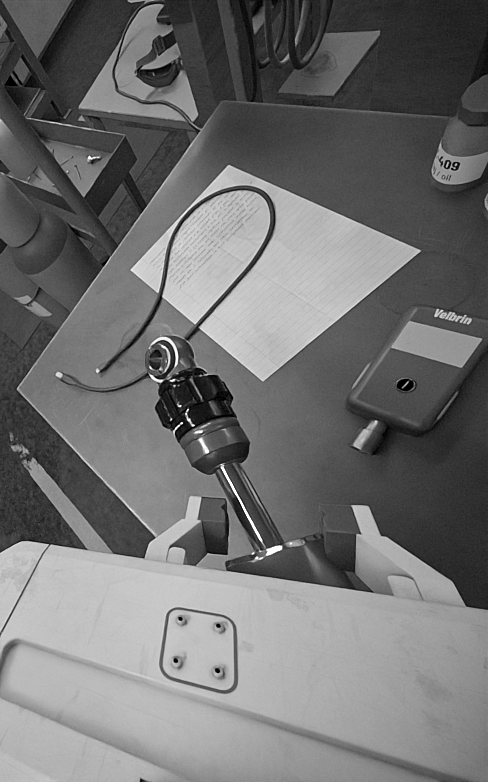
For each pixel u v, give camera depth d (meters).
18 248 0.741
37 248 0.729
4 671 0.104
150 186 1.626
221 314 0.436
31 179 0.909
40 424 1.663
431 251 0.336
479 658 0.075
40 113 2.031
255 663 0.086
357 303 0.360
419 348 0.300
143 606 0.107
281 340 0.391
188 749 0.077
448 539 0.287
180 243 0.492
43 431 1.643
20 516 1.602
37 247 0.728
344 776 0.068
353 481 0.329
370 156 0.385
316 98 0.854
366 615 0.088
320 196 0.404
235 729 0.078
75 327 0.566
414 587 0.098
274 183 0.438
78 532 1.418
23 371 1.810
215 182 0.484
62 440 1.569
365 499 0.321
